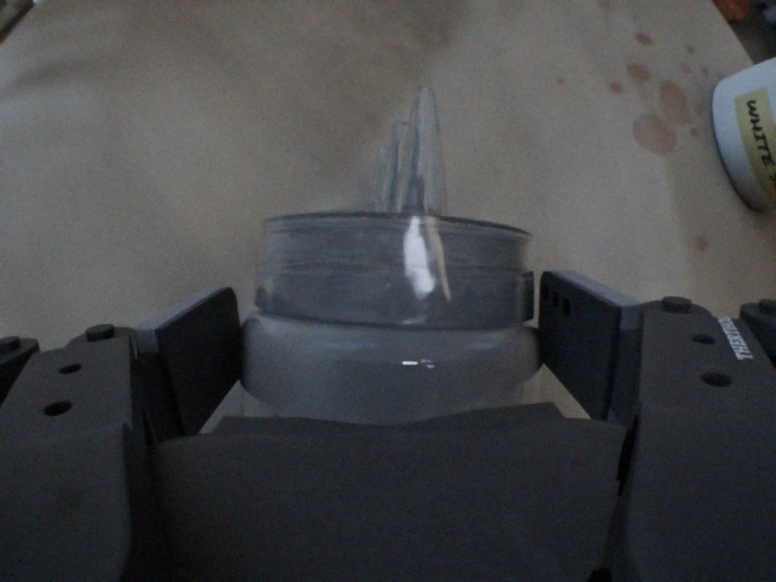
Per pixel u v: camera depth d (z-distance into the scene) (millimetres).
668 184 162
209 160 137
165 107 134
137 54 130
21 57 121
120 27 128
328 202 143
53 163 128
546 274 95
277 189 141
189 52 133
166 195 135
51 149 127
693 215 165
